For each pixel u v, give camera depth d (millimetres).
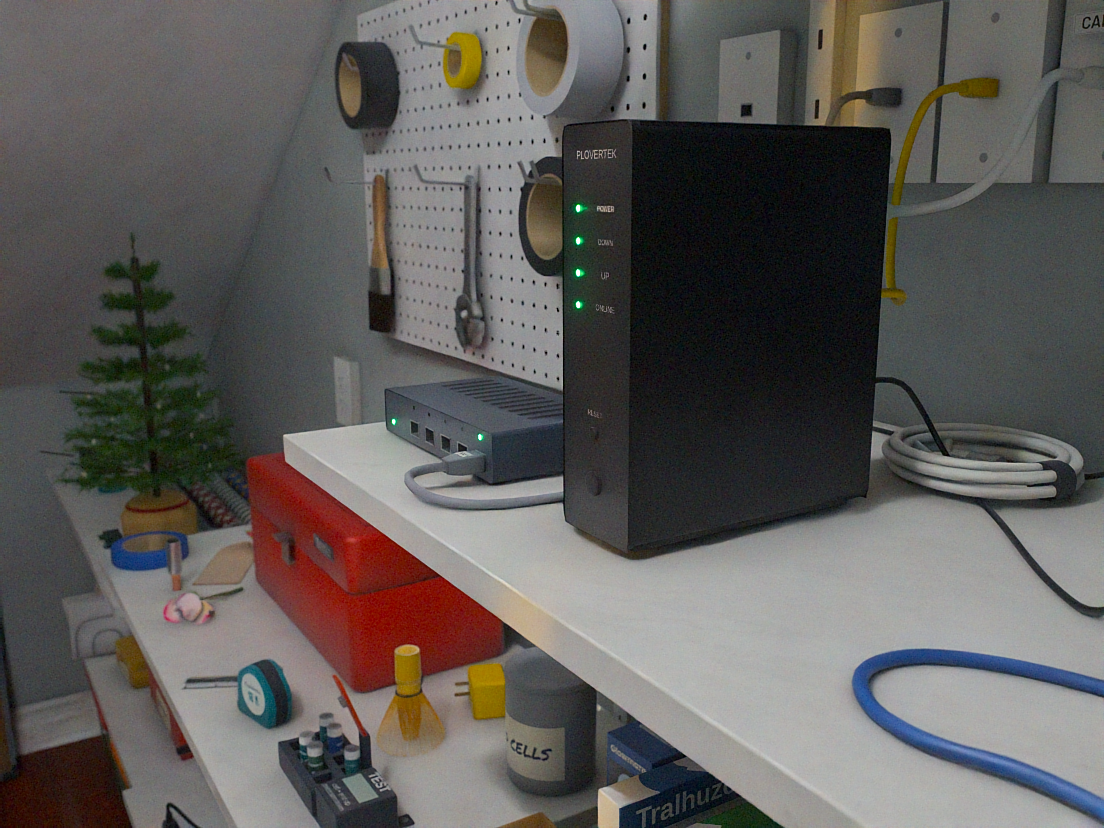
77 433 1786
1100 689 354
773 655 388
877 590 449
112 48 1541
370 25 1452
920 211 576
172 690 1195
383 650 1184
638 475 474
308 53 1680
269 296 2114
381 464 653
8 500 2537
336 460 663
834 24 756
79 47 1520
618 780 913
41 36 1478
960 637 403
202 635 1340
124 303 1729
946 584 455
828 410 533
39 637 2636
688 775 530
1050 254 646
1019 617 421
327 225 1767
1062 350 646
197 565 1585
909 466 585
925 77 685
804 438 527
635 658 386
